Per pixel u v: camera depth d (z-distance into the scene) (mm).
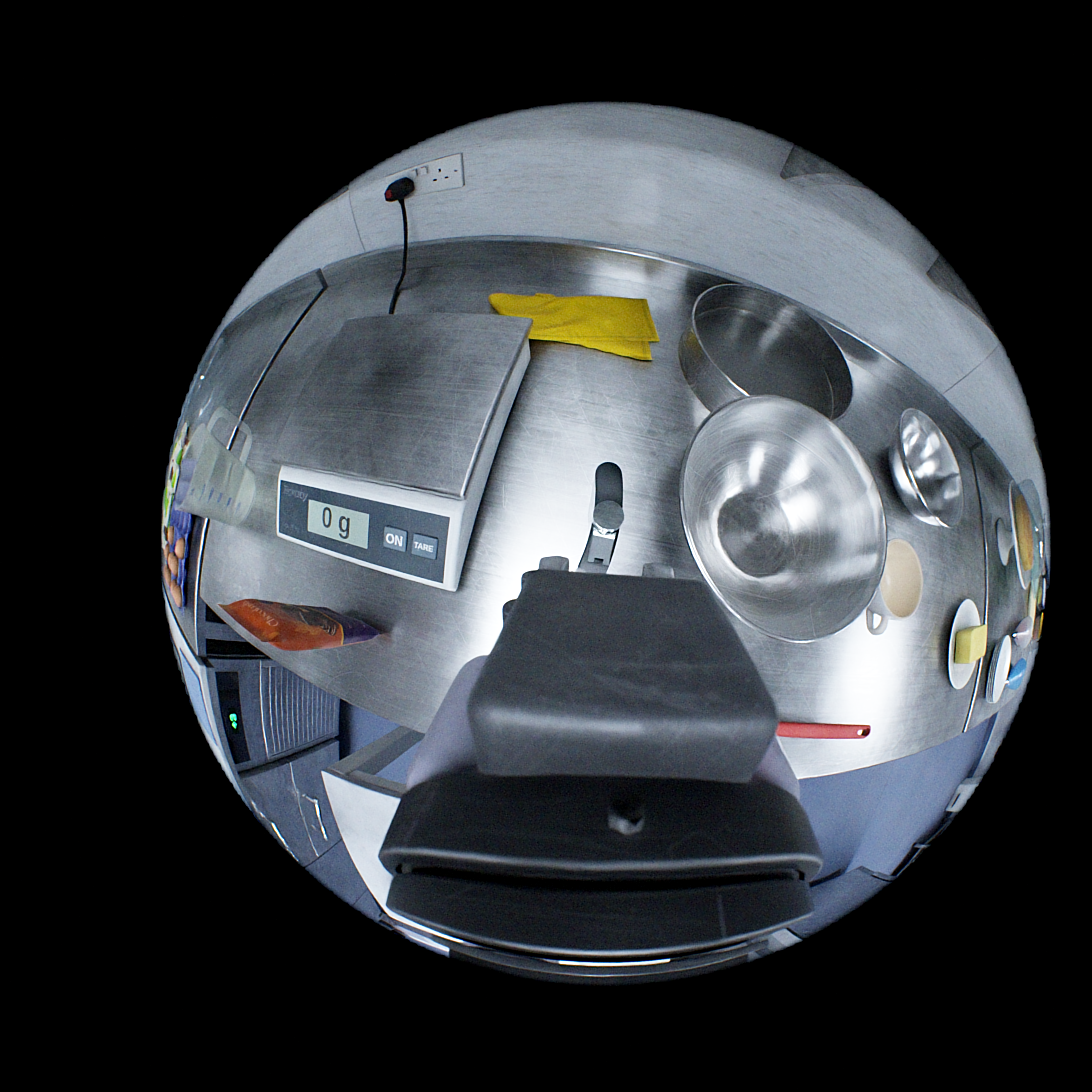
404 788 315
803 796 1161
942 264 151
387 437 302
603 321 447
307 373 396
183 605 264
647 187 304
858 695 376
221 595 310
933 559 433
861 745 362
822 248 316
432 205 325
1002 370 238
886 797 1165
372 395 310
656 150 228
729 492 408
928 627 408
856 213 208
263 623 168
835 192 188
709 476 387
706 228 359
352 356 319
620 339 440
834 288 381
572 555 380
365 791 279
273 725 559
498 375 326
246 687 474
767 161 190
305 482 305
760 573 394
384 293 439
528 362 402
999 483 533
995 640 428
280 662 313
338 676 324
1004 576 468
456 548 325
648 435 417
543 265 461
